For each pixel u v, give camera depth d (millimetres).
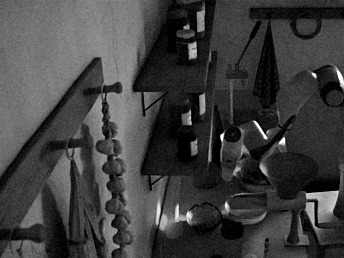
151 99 2069
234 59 3304
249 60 3294
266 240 1925
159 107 2293
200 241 2108
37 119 852
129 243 1293
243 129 2037
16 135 766
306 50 3217
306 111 3398
